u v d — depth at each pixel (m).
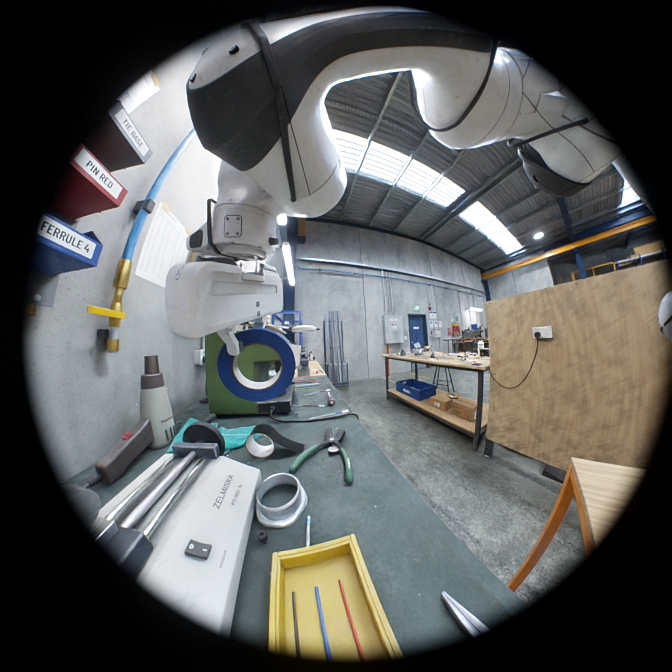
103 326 0.159
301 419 0.455
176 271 0.090
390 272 4.755
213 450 0.171
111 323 0.166
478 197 3.025
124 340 0.217
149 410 0.203
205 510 0.091
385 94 1.150
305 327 0.965
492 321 0.962
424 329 5.106
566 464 0.358
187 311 0.093
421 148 2.086
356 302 4.256
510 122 0.056
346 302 4.159
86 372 0.113
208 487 0.120
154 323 0.324
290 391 0.586
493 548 0.272
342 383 3.513
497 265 6.170
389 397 2.657
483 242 4.893
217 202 0.115
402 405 2.255
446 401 1.574
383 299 4.558
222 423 0.380
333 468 0.247
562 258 4.162
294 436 0.357
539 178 0.093
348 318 4.134
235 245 0.140
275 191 0.110
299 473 0.231
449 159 2.213
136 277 0.244
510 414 0.777
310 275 3.902
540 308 0.628
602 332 0.309
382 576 0.068
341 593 0.053
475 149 1.828
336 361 3.736
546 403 0.562
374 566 0.079
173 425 0.250
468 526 0.429
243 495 0.138
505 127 0.062
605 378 0.282
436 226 4.739
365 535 0.118
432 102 0.064
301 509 0.151
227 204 0.115
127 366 0.221
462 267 6.311
